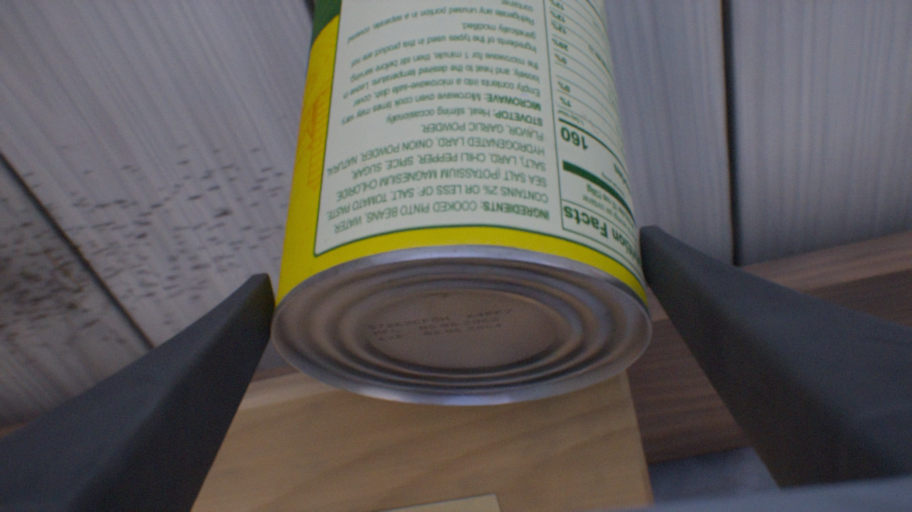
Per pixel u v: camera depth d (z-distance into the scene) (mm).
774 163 305
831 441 76
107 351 363
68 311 345
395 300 138
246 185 304
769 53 274
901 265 290
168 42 264
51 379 374
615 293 135
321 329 149
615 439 214
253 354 138
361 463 221
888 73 281
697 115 290
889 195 317
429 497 226
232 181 302
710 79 280
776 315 98
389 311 143
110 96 277
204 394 113
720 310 107
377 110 139
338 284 133
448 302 140
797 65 277
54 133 286
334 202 134
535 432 214
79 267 329
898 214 324
